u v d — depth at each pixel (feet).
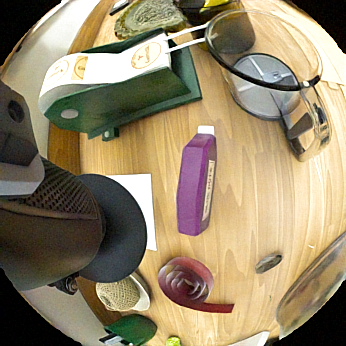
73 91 0.470
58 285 0.181
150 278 0.706
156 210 0.690
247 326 0.457
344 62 0.206
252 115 0.524
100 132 0.796
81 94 0.452
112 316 0.752
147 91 0.540
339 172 0.371
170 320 0.656
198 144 0.477
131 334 0.494
